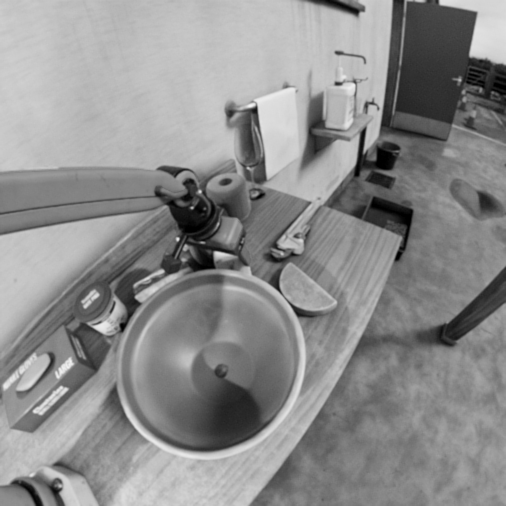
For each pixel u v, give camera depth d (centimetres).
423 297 131.9
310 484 77.5
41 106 30.1
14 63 22.2
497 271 131.2
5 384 32.1
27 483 17.7
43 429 31.6
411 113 290.1
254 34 60.8
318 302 43.7
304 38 79.9
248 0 51.4
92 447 30.3
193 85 55.5
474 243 152.7
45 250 42.4
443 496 58.2
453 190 202.1
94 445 30.6
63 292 46.6
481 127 345.3
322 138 134.6
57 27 24.3
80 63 31.7
